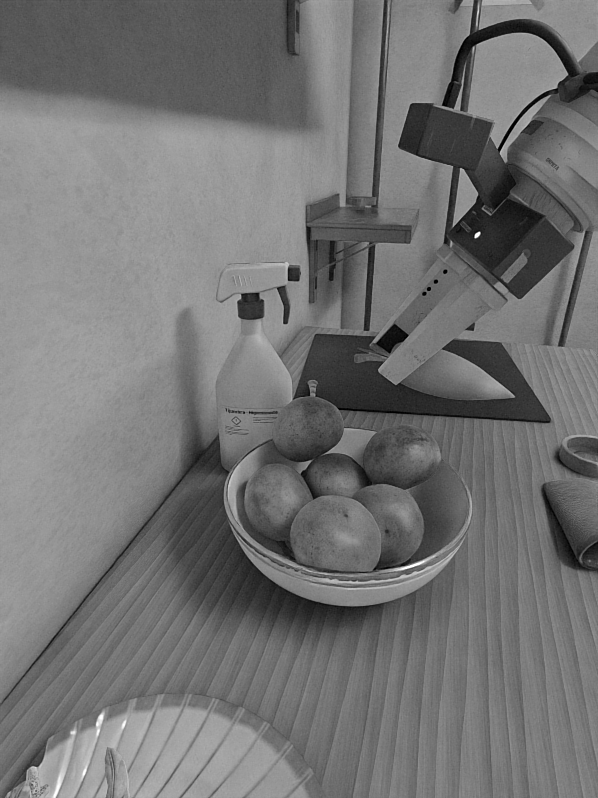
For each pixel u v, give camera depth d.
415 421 0.810
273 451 0.589
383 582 0.406
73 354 0.439
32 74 0.363
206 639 0.446
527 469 0.689
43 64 0.371
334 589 0.411
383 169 1.580
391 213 1.330
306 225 1.172
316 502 0.443
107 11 0.432
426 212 1.602
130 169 0.490
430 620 0.466
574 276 1.526
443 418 0.820
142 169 0.509
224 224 0.722
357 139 1.562
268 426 0.635
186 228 0.613
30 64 0.360
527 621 0.465
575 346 1.666
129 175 0.489
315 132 1.165
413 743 0.369
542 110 0.368
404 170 1.567
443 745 0.368
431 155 0.349
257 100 0.792
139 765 0.344
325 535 0.414
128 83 0.471
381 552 0.474
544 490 0.646
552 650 0.438
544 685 0.410
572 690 0.406
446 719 0.385
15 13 0.343
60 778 0.333
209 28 0.613
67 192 0.410
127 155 0.482
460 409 0.839
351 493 0.528
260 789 0.329
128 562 0.529
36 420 0.405
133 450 0.553
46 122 0.380
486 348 1.102
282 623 0.462
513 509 0.612
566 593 0.495
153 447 0.595
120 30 0.452
